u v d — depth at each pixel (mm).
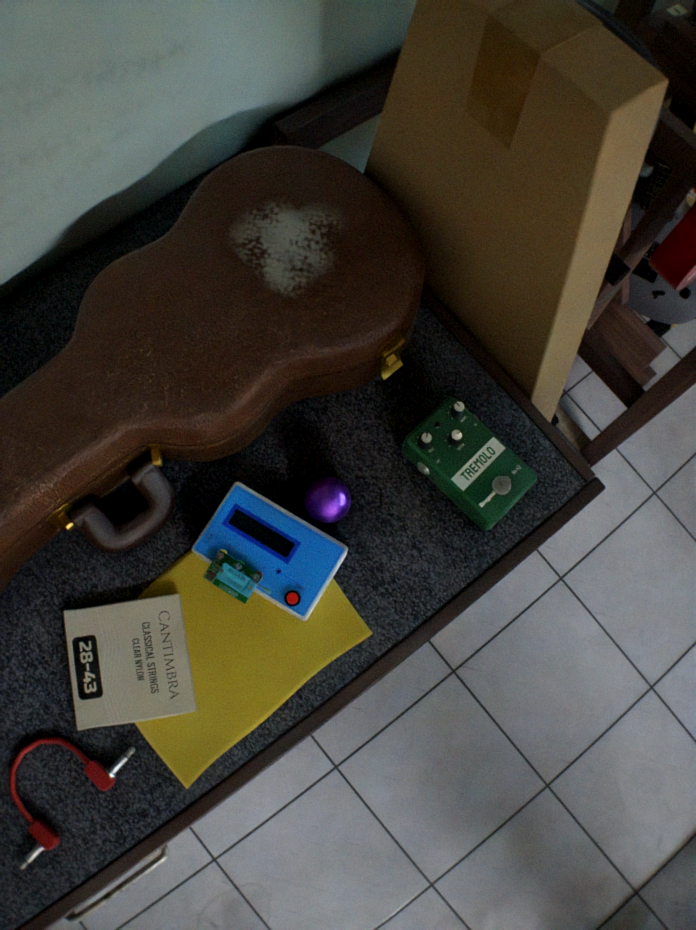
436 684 1370
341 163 646
